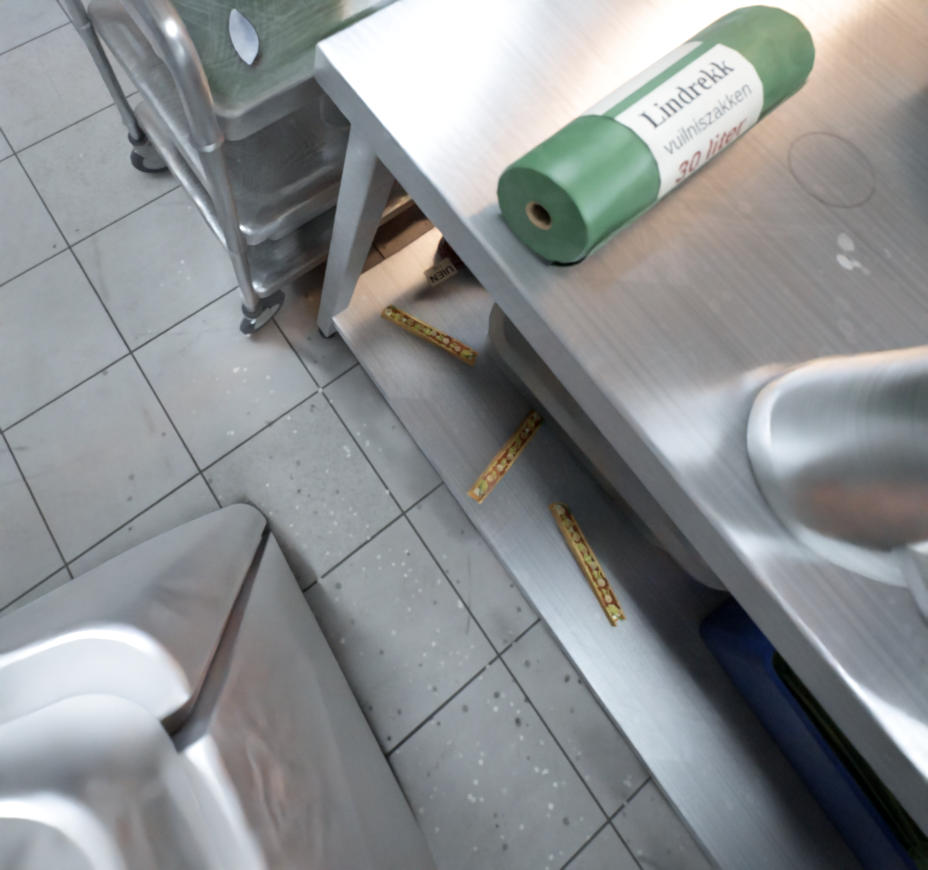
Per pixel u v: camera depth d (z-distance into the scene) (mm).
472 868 940
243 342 1228
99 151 1376
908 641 279
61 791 197
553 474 946
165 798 235
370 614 1060
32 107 1413
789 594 284
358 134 487
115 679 280
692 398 317
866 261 349
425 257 1072
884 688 272
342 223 664
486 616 1065
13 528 1091
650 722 832
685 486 301
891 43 409
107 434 1154
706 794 805
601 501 934
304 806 365
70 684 279
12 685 278
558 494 936
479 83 385
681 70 313
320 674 729
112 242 1297
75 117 1407
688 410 314
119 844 193
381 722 1004
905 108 390
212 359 1213
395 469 1149
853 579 288
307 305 1260
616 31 405
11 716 274
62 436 1151
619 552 909
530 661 1042
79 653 284
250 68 522
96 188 1342
